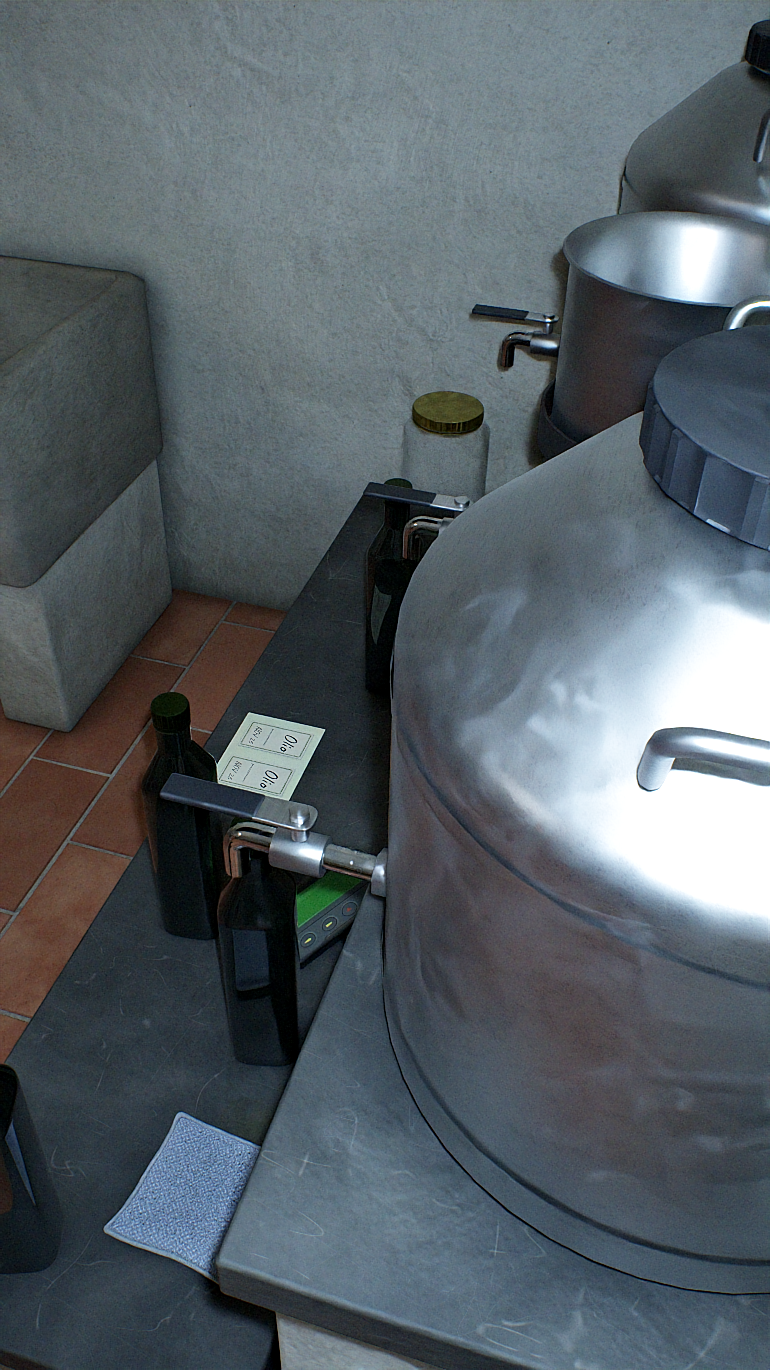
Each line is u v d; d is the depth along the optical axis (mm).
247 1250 586
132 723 1827
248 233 1647
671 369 467
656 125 1150
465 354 1662
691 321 769
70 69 1575
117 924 1143
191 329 1770
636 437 498
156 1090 1003
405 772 515
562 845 419
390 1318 562
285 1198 607
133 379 1753
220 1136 948
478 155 1484
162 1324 852
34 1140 964
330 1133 637
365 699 1419
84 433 1643
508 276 1571
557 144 1447
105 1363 831
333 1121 642
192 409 1860
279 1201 606
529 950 460
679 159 1078
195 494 1965
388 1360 645
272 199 1605
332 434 1812
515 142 1461
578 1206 543
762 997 404
